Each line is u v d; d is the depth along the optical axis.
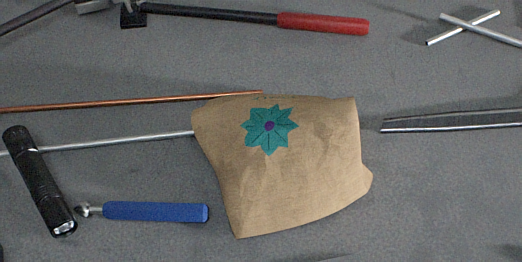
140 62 0.693
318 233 0.576
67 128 0.655
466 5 0.700
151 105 0.662
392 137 0.621
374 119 0.633
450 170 0.598
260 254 0.569
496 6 0.696
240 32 0.704
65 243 0.589
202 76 0.677
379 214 0.581
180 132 0.634
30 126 0.660
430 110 0.634
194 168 0.620
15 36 0.726
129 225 0.594
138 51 0.701
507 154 0.603
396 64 0.666
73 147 0.637
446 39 0.678
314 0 0.720
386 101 0.643
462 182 0.591
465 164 0.600
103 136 0.647
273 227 0.573
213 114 0.586
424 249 0.561
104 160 0.632
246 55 0.687
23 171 0.600
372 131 0.626
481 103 0.634
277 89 0.661
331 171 0.562
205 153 0.597
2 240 0.595
